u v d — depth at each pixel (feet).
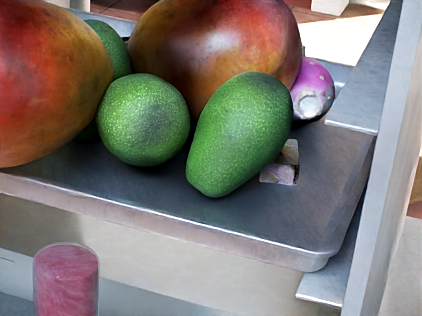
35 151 1.868
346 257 1.926
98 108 1.973
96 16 2.924
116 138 1.940
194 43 2.141
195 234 1.874
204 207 2.035
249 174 2.036
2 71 1.711
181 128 1.978
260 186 2.150
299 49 2.265
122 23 2.905
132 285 2.958
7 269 3.101
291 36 2.206
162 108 1.924
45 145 1.872
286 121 2.038
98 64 1.910
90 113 1.939
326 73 2.416
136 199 2.036
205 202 2.056
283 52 2.178
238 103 2.003
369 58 1.917
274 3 2.203
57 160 2.162
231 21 2.136
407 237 3.786
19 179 1.933
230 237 1.847
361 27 7.269
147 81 1.947
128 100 1.915
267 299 2.965
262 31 2.142
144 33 2.247
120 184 2.090
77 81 1.836
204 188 2.022
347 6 8.857
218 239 1.861
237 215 2.019
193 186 2.045
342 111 1.647
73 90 1.827
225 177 2.006
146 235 3.239
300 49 2.273
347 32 7.115
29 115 1.760
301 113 2.383
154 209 1.867
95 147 2.243
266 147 2.013
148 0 8.421
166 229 1.894
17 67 1.724
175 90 1.987
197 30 2.147
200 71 2.137
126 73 2.228
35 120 1.777
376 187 1.632
